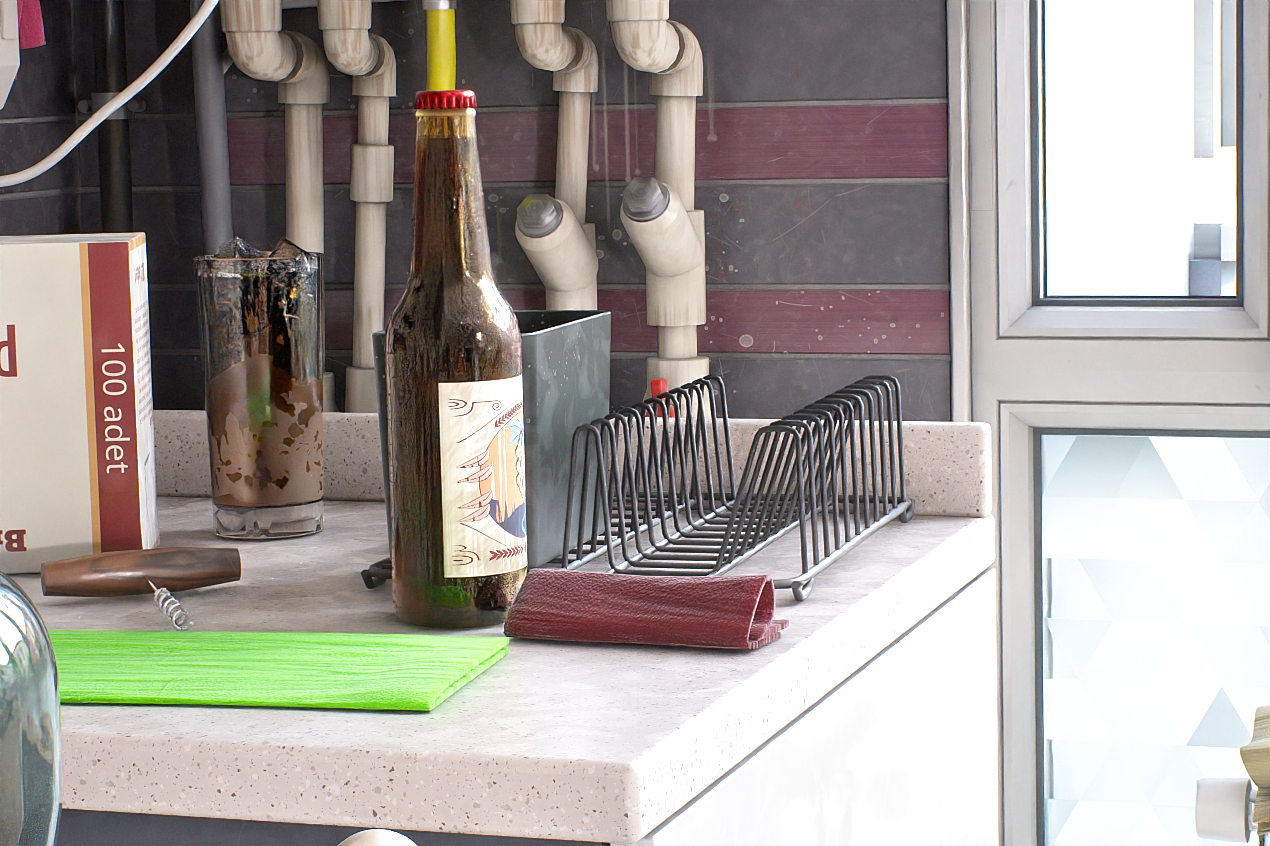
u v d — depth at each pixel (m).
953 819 1.564
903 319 1.938
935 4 1.908
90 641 1.294
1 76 1.897
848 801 1.358
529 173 2.008
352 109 2.044
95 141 2.108
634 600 1.295
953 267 1.919
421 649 1.258
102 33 2.044
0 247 1.496
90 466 1.511
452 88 1.893
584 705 1.174
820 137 1.942
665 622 1.281
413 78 2.026
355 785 1.108
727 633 1.267
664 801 1.102
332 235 2.059
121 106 2.049
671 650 1.280
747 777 1.205
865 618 1.380
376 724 1.149
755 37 1.947
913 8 1.912
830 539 1.567
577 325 1.466
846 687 1.352
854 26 1.926
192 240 2.093
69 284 1.500
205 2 1.834
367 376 1.990
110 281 1.501
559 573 1.320
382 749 1.107
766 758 1.230
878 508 1.545
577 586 1.309
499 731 1.131
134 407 1.508
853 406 1.615
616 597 1.299
